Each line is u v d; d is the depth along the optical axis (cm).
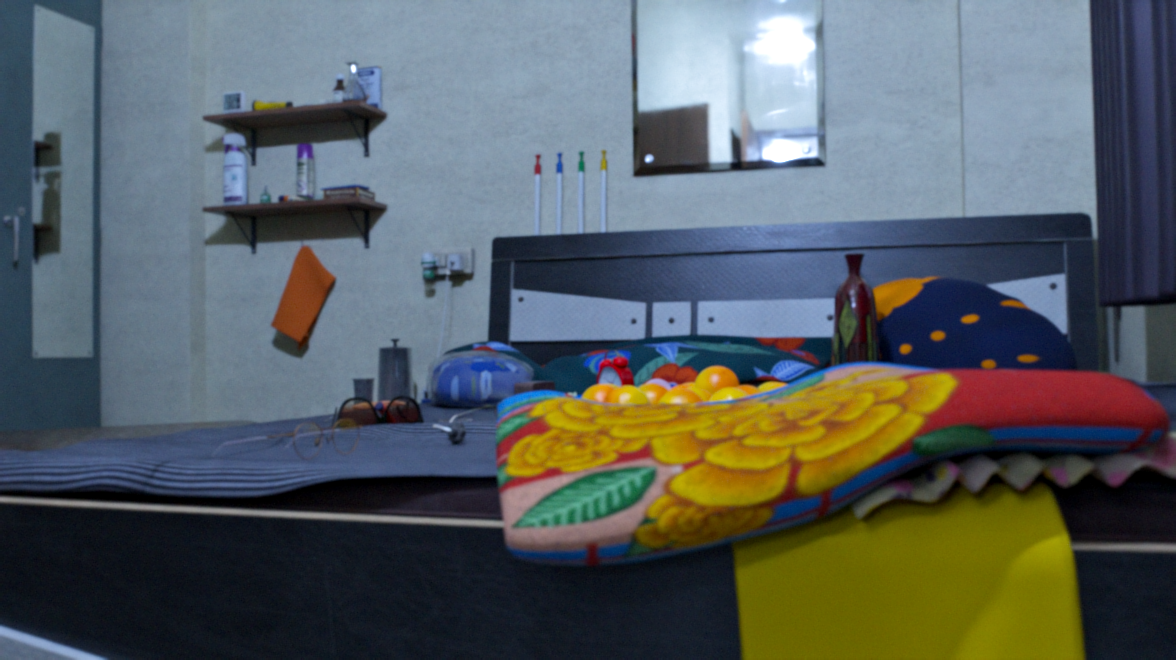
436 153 343.3
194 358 362.5
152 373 364.5
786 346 279.4
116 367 369.1
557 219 327.3
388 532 104.1
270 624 108.1
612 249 299.1
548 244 305.1
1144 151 176.3
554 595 98.9
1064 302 261.5
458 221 340.7
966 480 89.6
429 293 343.5
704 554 94.8
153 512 112.5
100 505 115.4
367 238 349.9
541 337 301.4
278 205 338.9
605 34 326.7
